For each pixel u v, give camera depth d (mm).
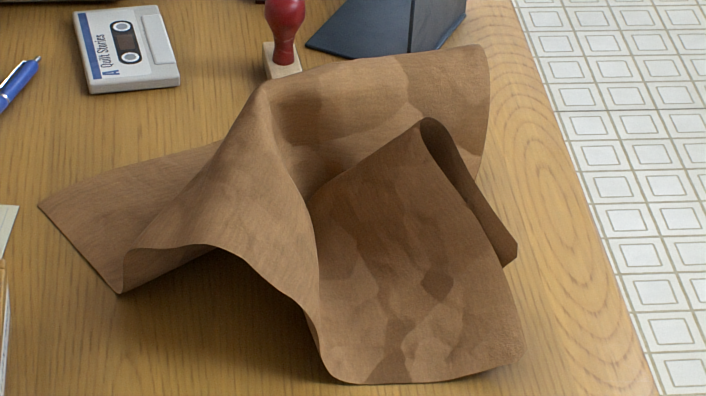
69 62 1175
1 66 1166
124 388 912
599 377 939
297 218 927
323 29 1223
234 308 971
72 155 1085
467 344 935
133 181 1052
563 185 1086
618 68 2613
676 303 2155
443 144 965
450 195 951
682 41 2690
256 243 892
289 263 902
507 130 1135
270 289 986
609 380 937
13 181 1059
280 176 926
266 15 1128
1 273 908
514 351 926
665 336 2101
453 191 950
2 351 878
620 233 2269
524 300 990
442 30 1218
